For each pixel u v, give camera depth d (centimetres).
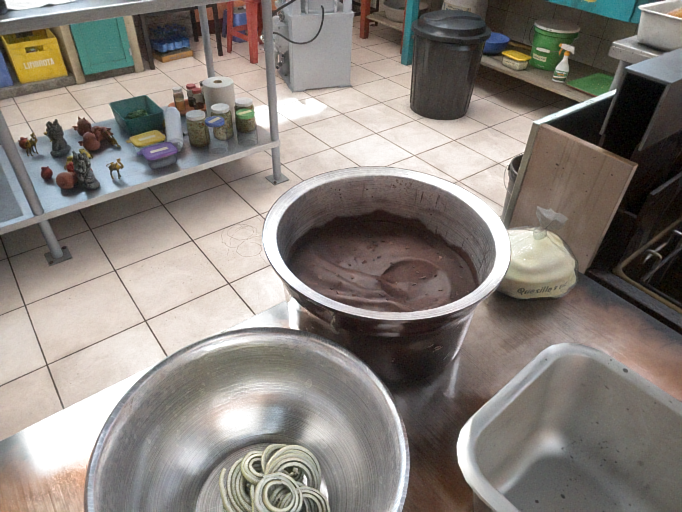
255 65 372.7
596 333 54.5
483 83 360.8
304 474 41.0
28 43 306.9
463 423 45.3
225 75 354.6
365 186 56.3
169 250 201.4
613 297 59.1
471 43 271.4
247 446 42.6
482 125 304.6
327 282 50.2
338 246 56.0
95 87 330.8
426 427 44.9
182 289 184.3
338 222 58.0
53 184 196.8
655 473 38.0
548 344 53.0
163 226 213.7
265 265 196.4
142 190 235.0
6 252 196.8
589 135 76.3
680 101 55.4
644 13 137.5
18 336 163.9
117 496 33.2
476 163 266.9
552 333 54.3
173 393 39.5
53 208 184.1
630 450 39.1
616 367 38.4
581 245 66.7
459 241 54.5
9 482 39.4
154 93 325.5
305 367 42.3
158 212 221.6
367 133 289.9
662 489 38.0
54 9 150.9
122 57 339.8
